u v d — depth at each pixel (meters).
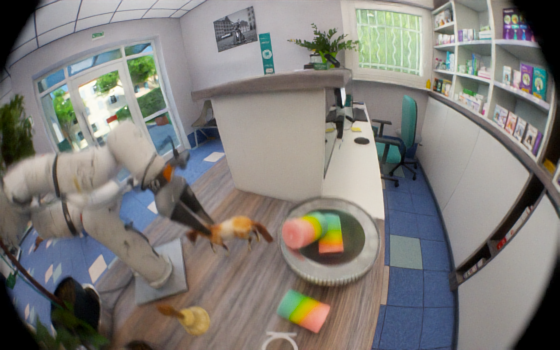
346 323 0.270
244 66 2.307
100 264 1.055
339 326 0.268
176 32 2.115
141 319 0.269
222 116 0.535
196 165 2.594
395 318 0.643
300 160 0.511
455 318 0.422
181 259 0.445
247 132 0.532
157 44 1.970
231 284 0.389
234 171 0.677
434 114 1.335
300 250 0.424
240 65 2.319
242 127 0.528
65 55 0.586
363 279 0.352
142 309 0.297
